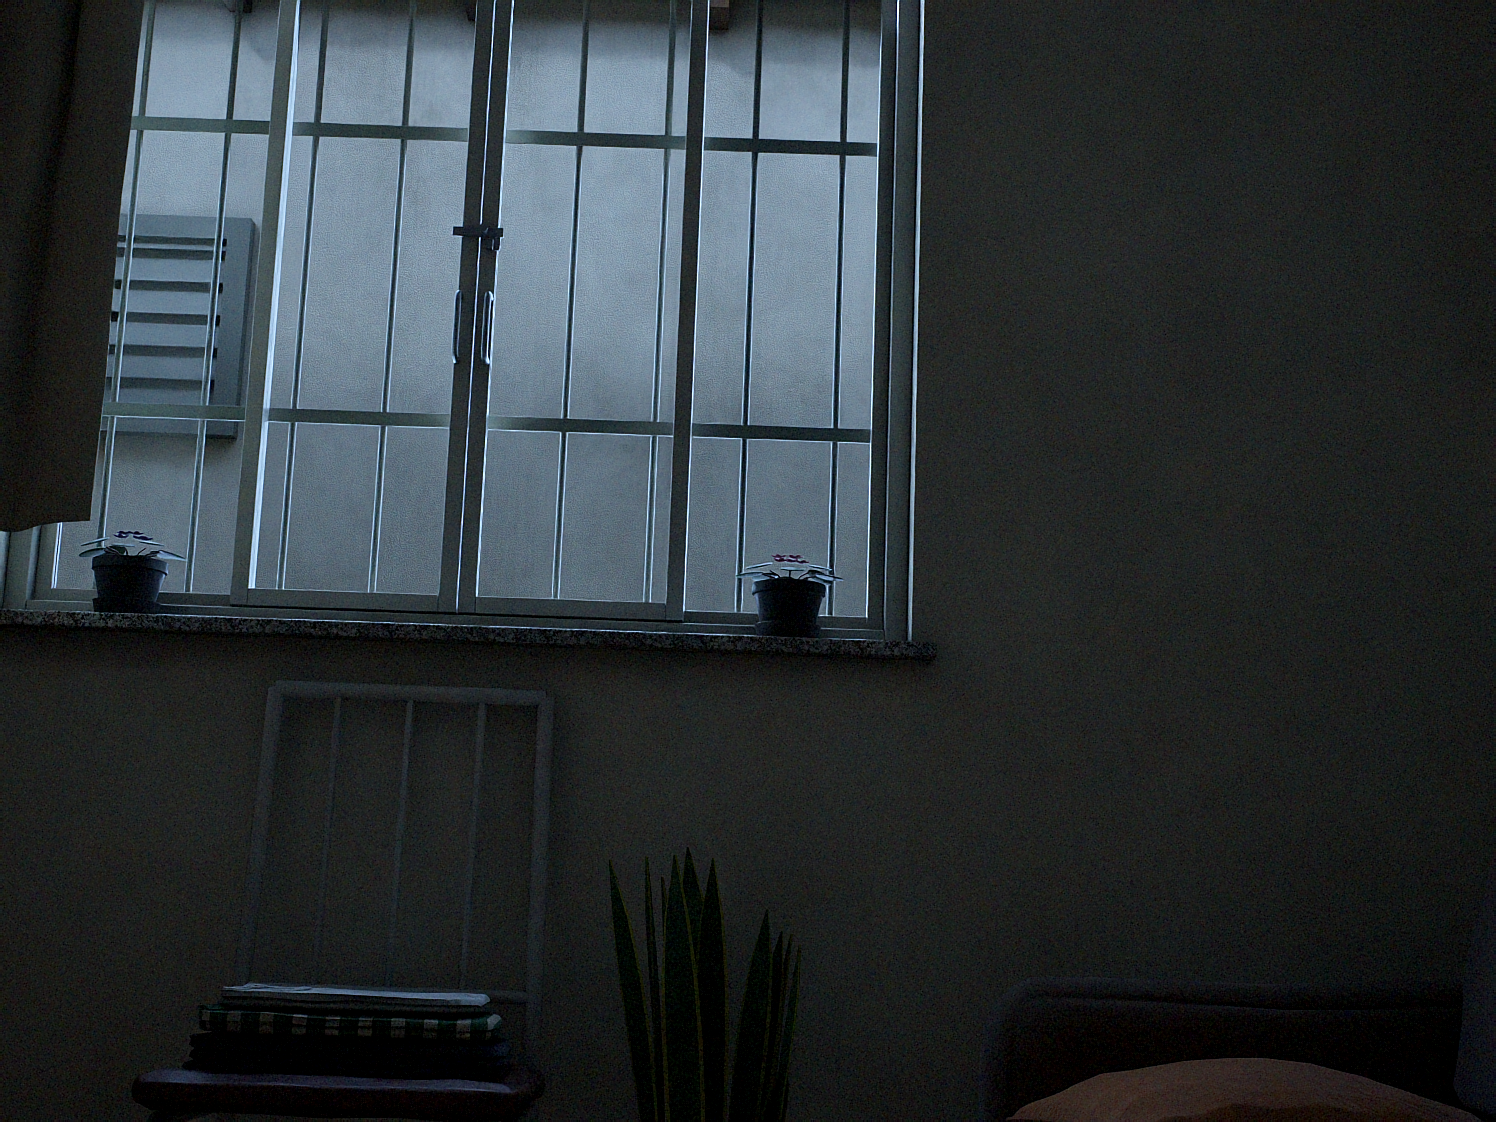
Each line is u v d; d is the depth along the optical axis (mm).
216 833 2643
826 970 2617
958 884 2639
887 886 2638
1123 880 2642
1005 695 2686
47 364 2641
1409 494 2743
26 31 2720
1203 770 2670
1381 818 2661
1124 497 2738
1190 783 2667
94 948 2614
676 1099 2346
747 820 2652
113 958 2611
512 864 2639
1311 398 2767
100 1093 2580
